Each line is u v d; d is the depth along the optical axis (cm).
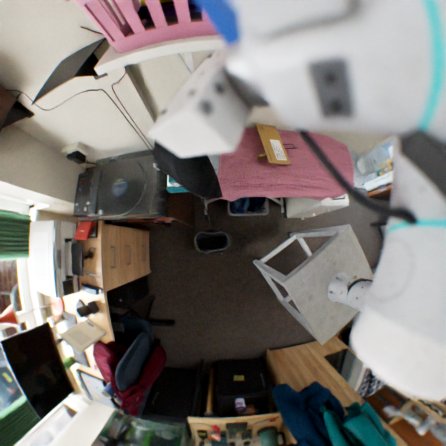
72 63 16.2
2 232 39.1
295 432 33.9
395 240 6.8
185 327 135.6
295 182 62.1
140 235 122.5
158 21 10.4
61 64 16.8
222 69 7.2
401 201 6.8
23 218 56.0
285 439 42.4
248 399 80.6
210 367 129.3
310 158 63.7
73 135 50.3
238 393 83.0
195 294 140.2
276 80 5.0
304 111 6.0
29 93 19.9
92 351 63.3
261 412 76.7
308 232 105.2
